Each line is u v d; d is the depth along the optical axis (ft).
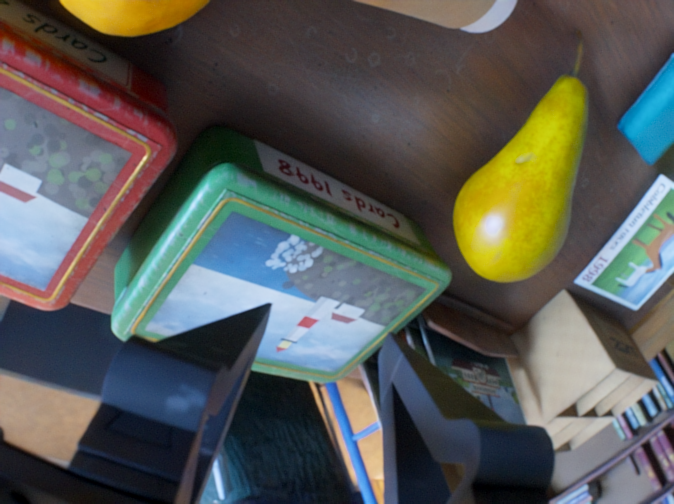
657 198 1.281
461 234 1.000
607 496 6.642
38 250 0.689
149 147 0.632
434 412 0.379
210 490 3.203
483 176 0.961
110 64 0.637
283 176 0.818
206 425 0.412
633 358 1.647
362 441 8.727
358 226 0.857
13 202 0.620
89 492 0.225
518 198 0.894
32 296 0.746
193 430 0.286
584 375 1.409
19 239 0.665
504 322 1.537
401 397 0.453
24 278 0.717
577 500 6.388
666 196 1.269
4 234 0.650
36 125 0.558
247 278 0.854
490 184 0.937
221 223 0.757
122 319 0.847
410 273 0.966
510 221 0.901
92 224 0.689
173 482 0.252
